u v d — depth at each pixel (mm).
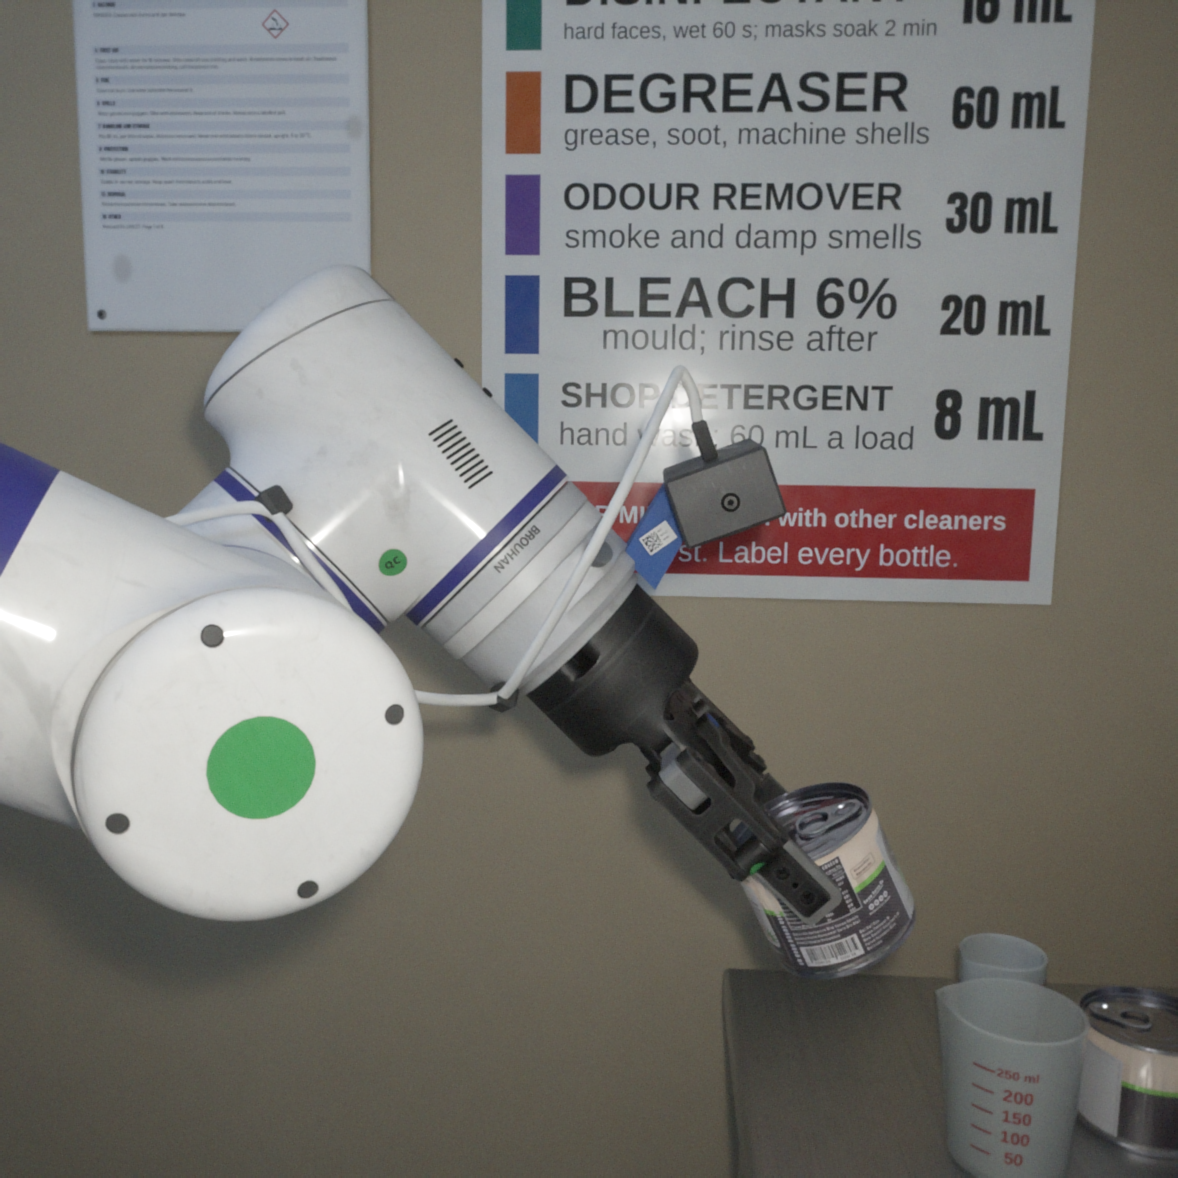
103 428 854
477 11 793
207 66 808
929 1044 728
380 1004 904
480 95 801
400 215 816
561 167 802
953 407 807
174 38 807
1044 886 853
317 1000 908
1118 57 768
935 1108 658
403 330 490
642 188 801
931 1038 735
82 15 809
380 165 812
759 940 875
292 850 323
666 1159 906
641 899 877
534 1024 898
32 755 306
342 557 468
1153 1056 607
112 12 807
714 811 473
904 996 790
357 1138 922
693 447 824
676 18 783
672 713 510
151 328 837
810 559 829
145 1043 924
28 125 826
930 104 780
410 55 800
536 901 883
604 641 497
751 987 800
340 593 456
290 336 467
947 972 868
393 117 807
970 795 847
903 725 843
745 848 479
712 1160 903
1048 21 767
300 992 908
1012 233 788
